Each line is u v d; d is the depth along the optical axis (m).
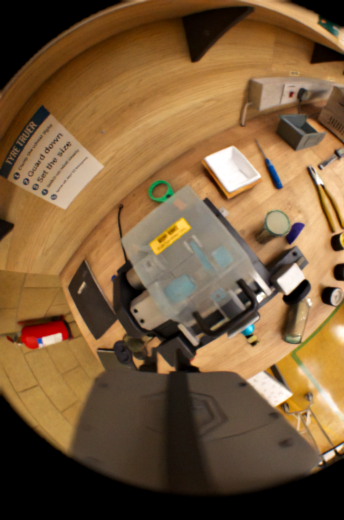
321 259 0.284
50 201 0.193
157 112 0.220
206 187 0.348
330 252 0.283
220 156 0.317
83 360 0.641
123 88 0.129
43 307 0.402
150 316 0.183
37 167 0.119
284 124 0.303
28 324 0.330
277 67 0.182
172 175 0.367
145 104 0.187
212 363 0.270
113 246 0.351
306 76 0.218
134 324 0.177
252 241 0.312
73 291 0.333
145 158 0.313
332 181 0.312
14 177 0.081
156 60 0.105
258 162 0.346
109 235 0.359
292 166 0.334
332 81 0.230
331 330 0.906
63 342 0.592
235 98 0.275
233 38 0.085
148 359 0.110
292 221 0.309
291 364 0.903
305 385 0.802
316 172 0.311
